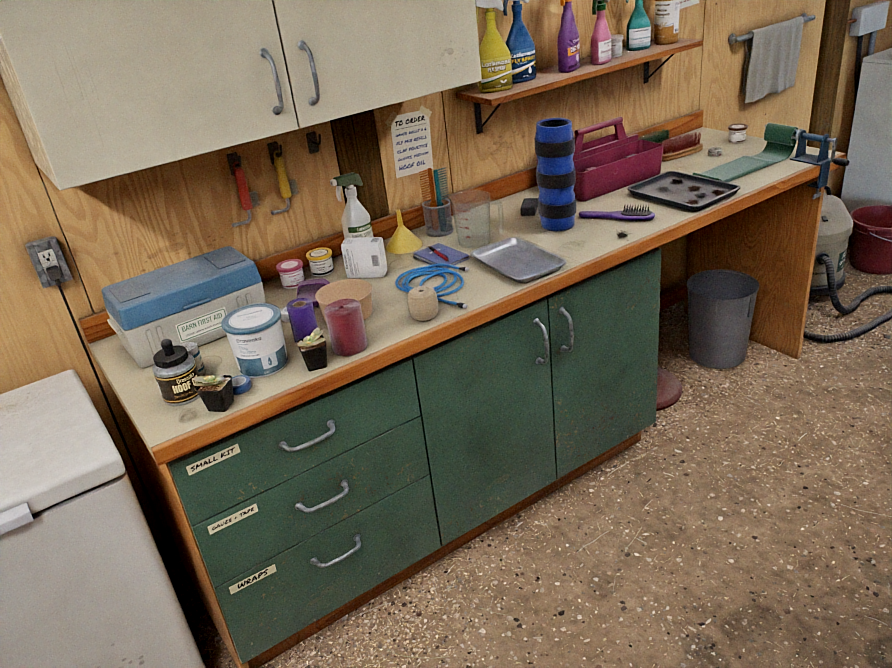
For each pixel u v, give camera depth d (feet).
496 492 7.596
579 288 7.208
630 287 7.627
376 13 6.079
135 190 6.536
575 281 6.997
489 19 7.456
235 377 5.823
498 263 7.219
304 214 7.503
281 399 5.656
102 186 6.378
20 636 5.381
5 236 6.110
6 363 6.455
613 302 7.562
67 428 5.646
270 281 7.460
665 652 6.633
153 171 6.563
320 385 5.809
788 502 8.011
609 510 8.183
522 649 6.815
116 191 6.453
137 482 7.528
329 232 7.730
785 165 8.666
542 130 7.293
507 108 8.426
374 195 7.867
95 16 5.009
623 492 8.398
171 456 5.315
